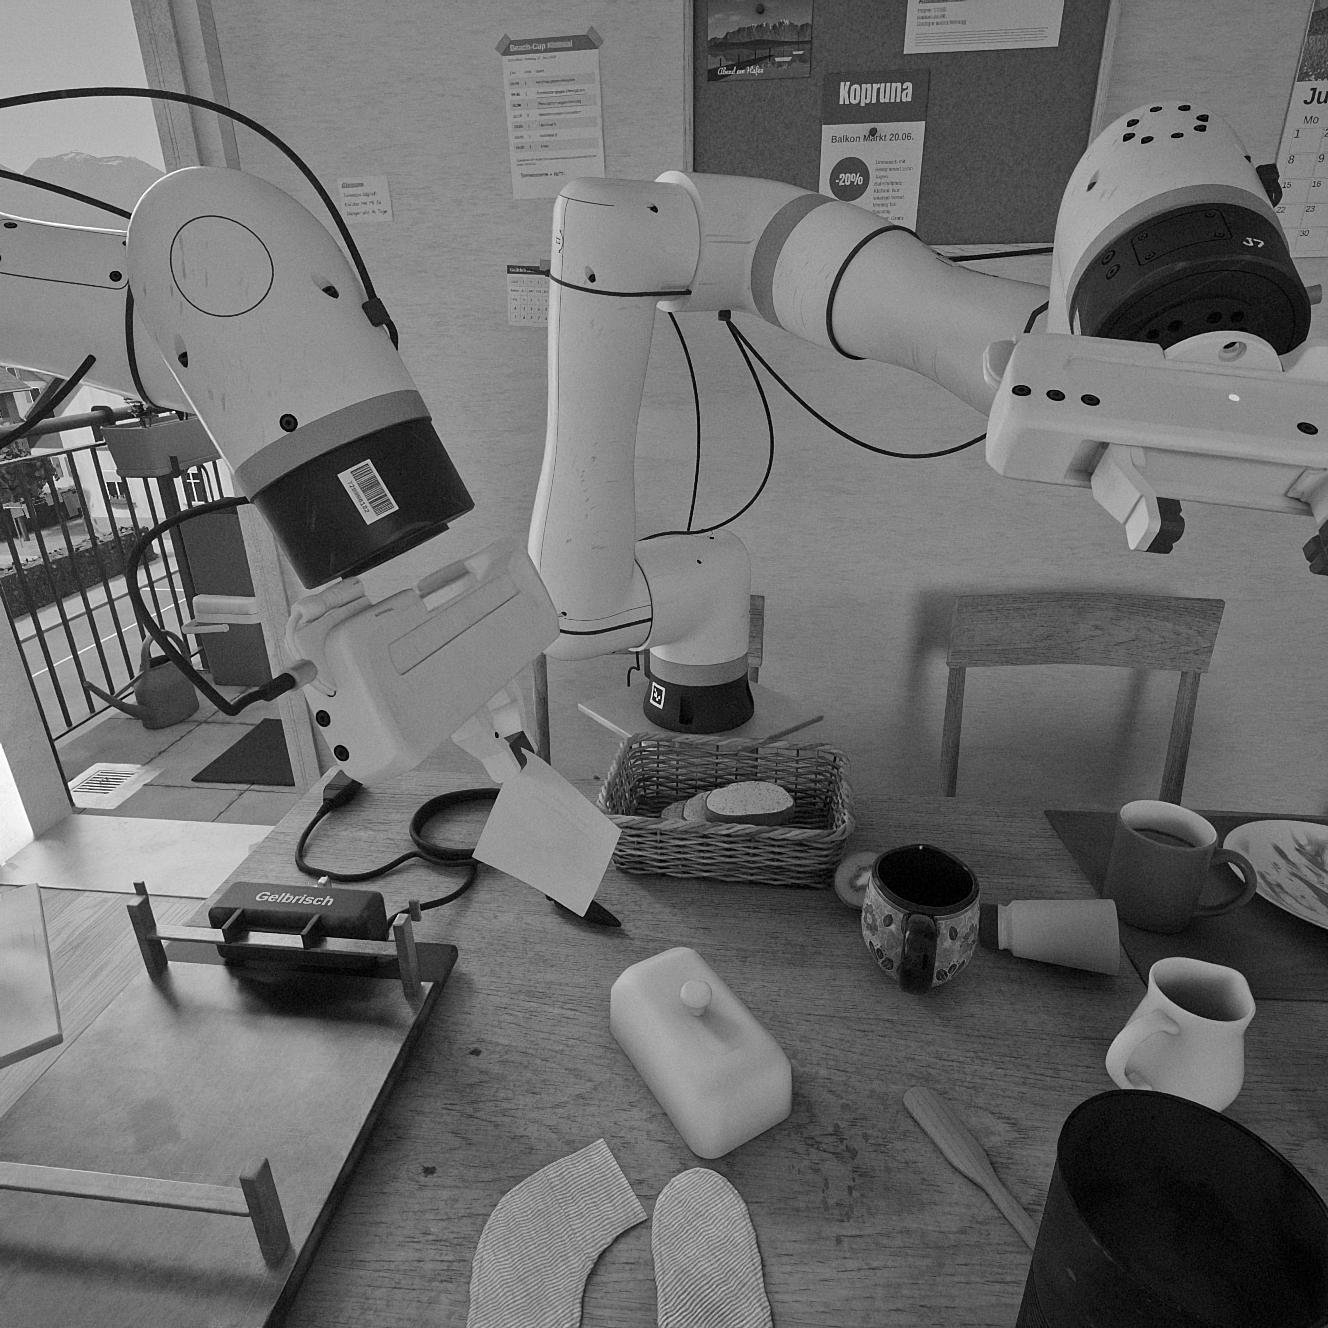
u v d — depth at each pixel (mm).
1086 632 1369
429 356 1453
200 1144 560
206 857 2147
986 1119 598
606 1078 635
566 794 483
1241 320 408
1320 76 1159
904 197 1267
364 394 404
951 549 1476
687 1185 554
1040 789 1635
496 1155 578
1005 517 1444
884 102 1224
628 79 1261
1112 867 783
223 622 3030
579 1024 683
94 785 2476
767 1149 580
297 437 394
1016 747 1606
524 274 1383
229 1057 626
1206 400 378
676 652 1092
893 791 1674
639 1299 493
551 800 492
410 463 417
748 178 824
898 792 1674
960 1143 576
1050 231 1263
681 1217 534
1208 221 409
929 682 1576
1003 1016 684
